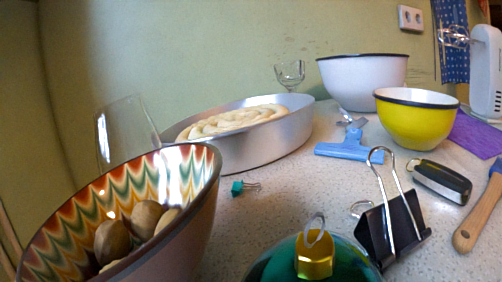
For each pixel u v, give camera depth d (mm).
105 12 462
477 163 133
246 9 511
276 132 246
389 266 97
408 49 543
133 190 166
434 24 490
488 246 64
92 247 127
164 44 530
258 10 513
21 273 51
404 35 525
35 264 68
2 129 303
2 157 305
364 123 318
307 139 301
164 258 63
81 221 127
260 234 154
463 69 455
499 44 130
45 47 453
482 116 222
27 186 412
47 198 506
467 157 150
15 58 325
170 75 566
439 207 114
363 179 181
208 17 513
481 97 214
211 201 88
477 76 214
